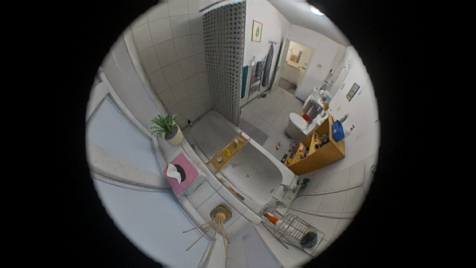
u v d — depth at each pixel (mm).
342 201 181
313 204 434
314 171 777
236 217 265
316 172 725
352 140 347
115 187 56
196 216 234
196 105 1240
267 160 1126
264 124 2083
